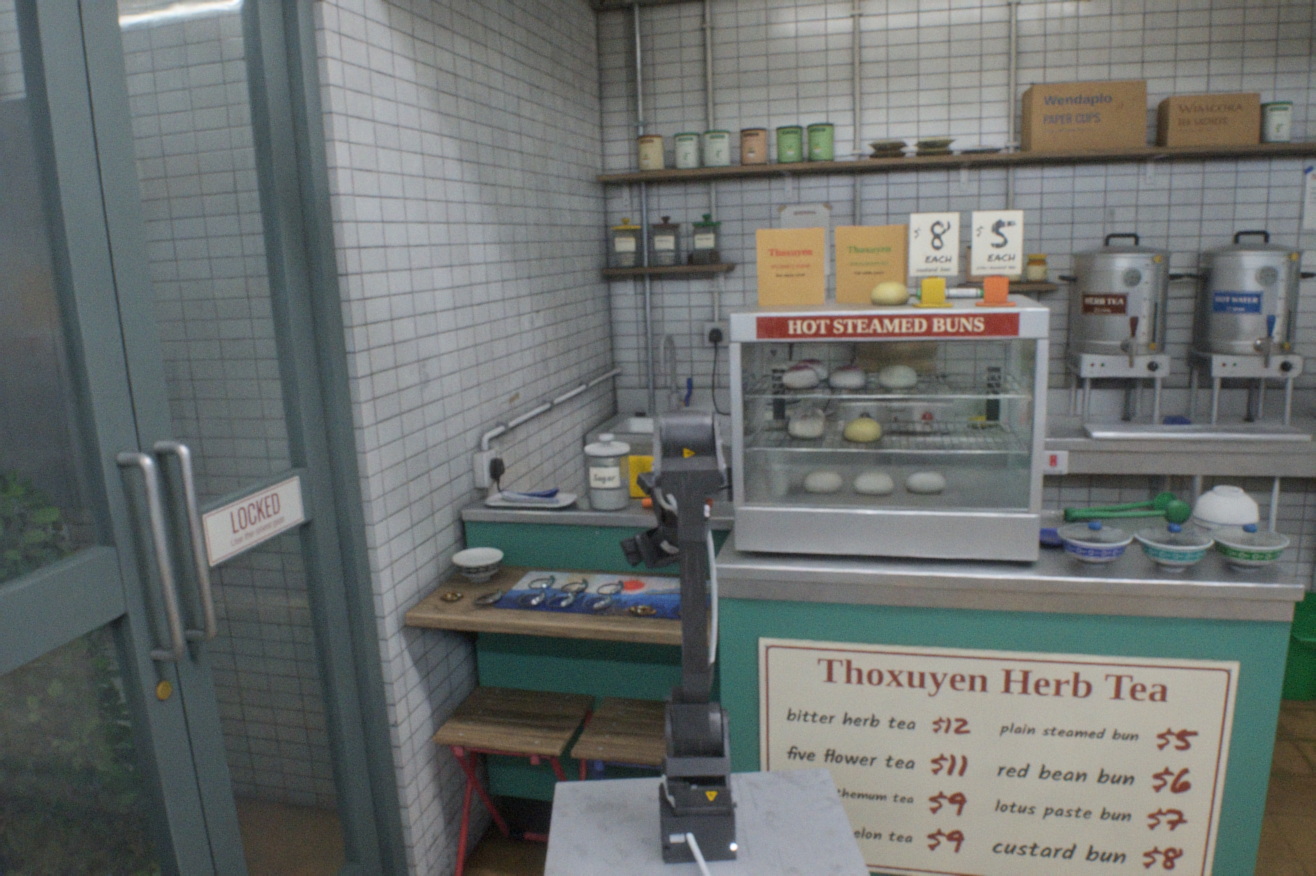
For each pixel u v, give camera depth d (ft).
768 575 5.749
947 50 9.827
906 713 5.791
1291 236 9.394
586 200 10.403
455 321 7.283
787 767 6.072
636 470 10.135
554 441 9.508
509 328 8.333
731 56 10.382
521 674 7.559
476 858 7.557
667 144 10.770
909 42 9.902
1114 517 6.217
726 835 3.908
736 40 10.331
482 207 7.732
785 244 5.994
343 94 5.700
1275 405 9.735
